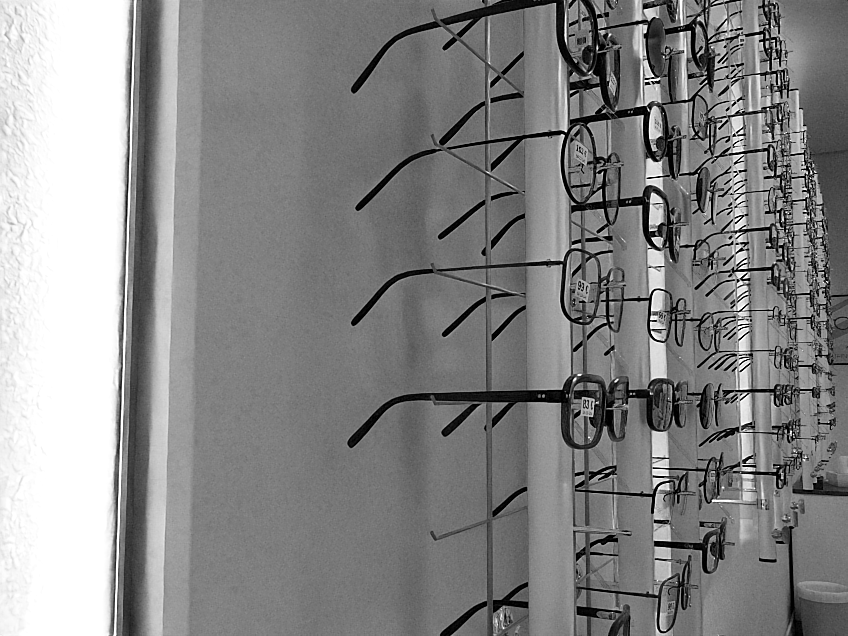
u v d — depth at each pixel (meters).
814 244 2.936
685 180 0.923
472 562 0.725
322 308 0.538
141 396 0.475
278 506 0.491
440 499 0.676
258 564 0.473
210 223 0.448
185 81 0.452
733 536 2.087
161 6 0.491
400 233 0.633
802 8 3.715
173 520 0.433
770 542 1.584
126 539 0.463
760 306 1.623
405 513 0.624
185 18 0.456
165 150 0.480
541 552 0.518
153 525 0.463
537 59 0.545
